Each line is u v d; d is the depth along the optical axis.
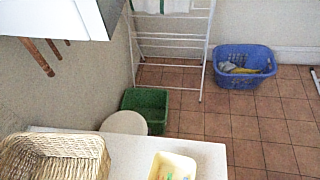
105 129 1.124
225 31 1.772
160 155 0.550
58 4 0.392
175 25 1.783
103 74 1.230
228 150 1.514
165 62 2.054
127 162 0.593
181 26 1.784
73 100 0.932
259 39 1.797
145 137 0.633
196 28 1.781
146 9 1.126
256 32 1.745
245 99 1.754
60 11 0.404
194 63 2.023
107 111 1.333
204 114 1.692
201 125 1.637
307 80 1.831
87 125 1.080
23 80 0.651
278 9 1.570
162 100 1.650
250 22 1.679
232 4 1.577
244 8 1.592
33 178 0.586
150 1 1.073
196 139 1.573
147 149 0.611
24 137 0.534
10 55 0.602
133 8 1.143
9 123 0.604
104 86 1.256
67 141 0.537
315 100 1.714
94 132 0.653
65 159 0.602
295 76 1.862
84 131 0.657
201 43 1.903
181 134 1.602
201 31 1.799
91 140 0.523
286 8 1.558
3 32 0.470
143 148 0.614
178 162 0.555
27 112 0.676
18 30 0.459
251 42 1.831
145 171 0.576
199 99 1.740
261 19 1.648
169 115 1.704
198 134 1.595
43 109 0.747
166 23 1.779
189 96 1.802
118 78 1.494
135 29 1.862
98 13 0.400
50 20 0.424
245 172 1.424
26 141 0.547
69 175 0.579
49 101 0.775
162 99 1.640
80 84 0.981
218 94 1.798
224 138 1.567
